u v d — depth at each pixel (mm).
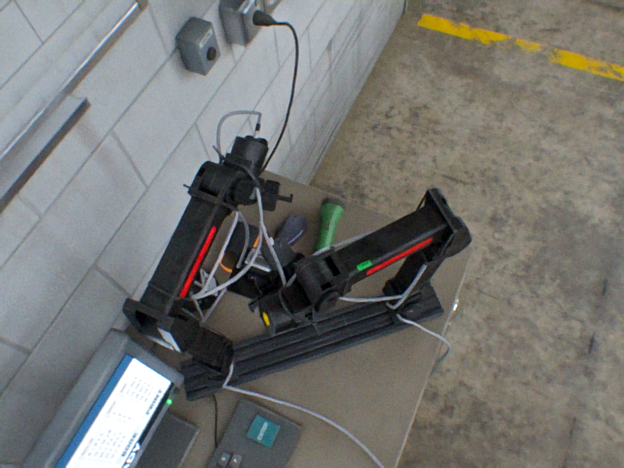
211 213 787
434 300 1217
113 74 899
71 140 864
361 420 1133
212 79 1212
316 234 1354
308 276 785
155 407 996
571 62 2577
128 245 1139
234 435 1111
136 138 1026
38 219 860
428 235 803
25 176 724
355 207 1386
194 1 1038
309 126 2011
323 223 1319
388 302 1116
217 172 799
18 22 676
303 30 1609
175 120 1131
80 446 783
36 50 718
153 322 807
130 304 758
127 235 1121
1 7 647
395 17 2667
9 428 989
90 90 863
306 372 1188
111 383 801
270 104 1581
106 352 793
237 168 853
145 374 902
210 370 1102
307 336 1192
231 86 1310
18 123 739
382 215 1371
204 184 801
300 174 2131
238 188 807
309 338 1195
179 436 1120
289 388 1173
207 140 1297
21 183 722
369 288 1276
